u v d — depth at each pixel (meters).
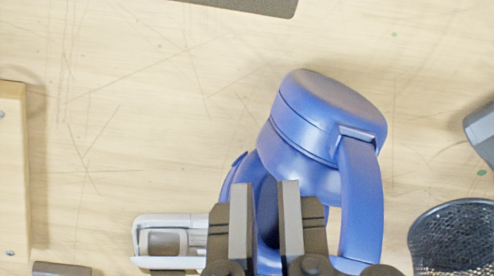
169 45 0.525
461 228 0.660
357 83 0.548
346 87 0.534
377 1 0.500
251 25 0.513
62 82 0.548
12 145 0.564
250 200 0.253
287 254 0.231
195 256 0.644
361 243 0.428
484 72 0.541
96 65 0.537
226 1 0.454
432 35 0.519
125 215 0.650
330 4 0.502
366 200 0.437
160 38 0.521
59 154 0.599
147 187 0.625
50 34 0.518
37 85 0.550
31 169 0.611
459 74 0.542
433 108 0.565
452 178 0.618
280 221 0.243
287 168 0.485
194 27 0.515
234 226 0.243
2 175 0.587
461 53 0.529
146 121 0.574
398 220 0.654
